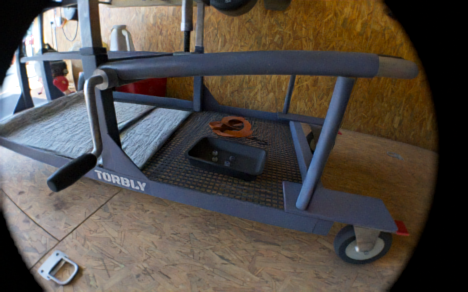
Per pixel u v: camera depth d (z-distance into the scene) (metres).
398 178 0.716
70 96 0.848
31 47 4.289
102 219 0.466
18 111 0.685
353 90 1.065
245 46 1.175
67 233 0.415
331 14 0.941
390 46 0.893
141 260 0.385
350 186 0.656
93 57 0.296
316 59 0.223
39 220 0.432
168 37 1.315
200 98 0.872
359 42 0.949
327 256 0.415
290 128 0.790
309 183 0.304
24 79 0.669
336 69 0.222
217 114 0.880
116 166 0.391
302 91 1.173
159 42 1.366
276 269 0.387
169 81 1.463
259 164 0.510
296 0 0.971
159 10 1.261
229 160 0.530
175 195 0.384
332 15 0.942
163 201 0.541
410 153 0.943
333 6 0.920
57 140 0.541
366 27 0.903
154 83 1.198
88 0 0.256
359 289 0.341
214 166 0.463
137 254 0.395
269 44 1.123
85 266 0.355
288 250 0.429
